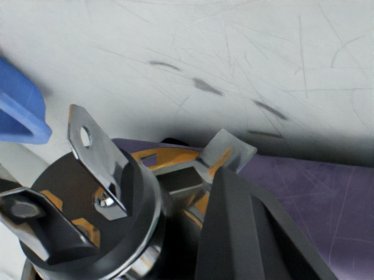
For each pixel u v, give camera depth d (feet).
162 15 0.776
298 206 0.844
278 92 0.824
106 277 0.447
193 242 0.490
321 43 0.711
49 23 0.890
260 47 0.758
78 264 0.440
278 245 0.469
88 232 0.447
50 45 0.942
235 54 0.789
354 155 0.886
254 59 0.783
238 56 0.790
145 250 0.451
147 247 0.452
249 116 0.902
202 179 0.525
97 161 0.424
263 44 0.751
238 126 0.938
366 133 0.829
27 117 1.026
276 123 0.891
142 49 0.858
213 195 0.469
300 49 0.734
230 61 0.805
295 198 0.851
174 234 0.471
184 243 0.480
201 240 0.445
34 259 0.451
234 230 0.429
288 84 0.801
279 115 0.862
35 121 1.034
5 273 1.389
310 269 0.452
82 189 0.465
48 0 0.840
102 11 0.816
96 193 0.459
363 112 0.792
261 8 0.698
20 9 0.887
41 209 0.409
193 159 0.529
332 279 0.455
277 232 0.471
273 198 0.496
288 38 0.725
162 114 0.995
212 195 0.470
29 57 1.001
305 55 0.739
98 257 0.439
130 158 0.466
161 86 0.923
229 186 0.470
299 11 0.680
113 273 0.447
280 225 0.471
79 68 0.969
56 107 1.125
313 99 0.809
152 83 0.925
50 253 0.437
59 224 0.419
